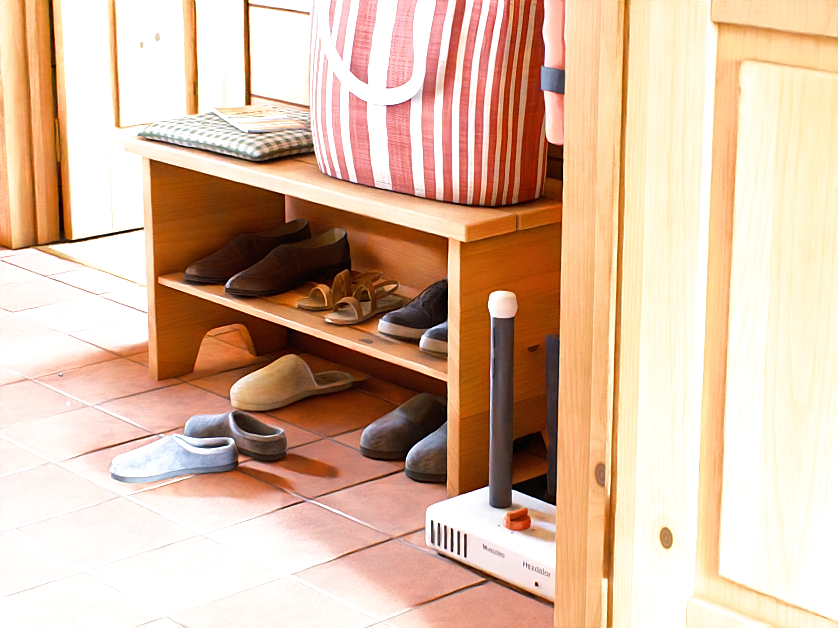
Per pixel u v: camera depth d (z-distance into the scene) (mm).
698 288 2138
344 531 3002
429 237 3546
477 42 2993
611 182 2250
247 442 3299
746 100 2049
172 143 3543
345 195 3155
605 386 2317
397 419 3324
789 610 2143
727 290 2125
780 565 2131
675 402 2193
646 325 2205
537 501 2913
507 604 2750
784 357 2074
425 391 3615
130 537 2980
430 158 3077
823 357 2036
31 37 4543
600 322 2304
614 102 2224
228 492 3156
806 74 1987
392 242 3625
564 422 2396
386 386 3671
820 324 2031
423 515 3062
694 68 2085
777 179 2038
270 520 3045
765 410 2107
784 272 2054
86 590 2797
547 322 3162
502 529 2809
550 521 2839
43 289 4313
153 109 4768
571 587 2440
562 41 2341
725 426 2154
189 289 3573
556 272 3152
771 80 2020
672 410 2199
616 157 2243
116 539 2972
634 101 2156
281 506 3099
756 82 2035
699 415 2184
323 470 3250
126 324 4055
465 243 3005
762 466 2124
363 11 3139
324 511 3080
